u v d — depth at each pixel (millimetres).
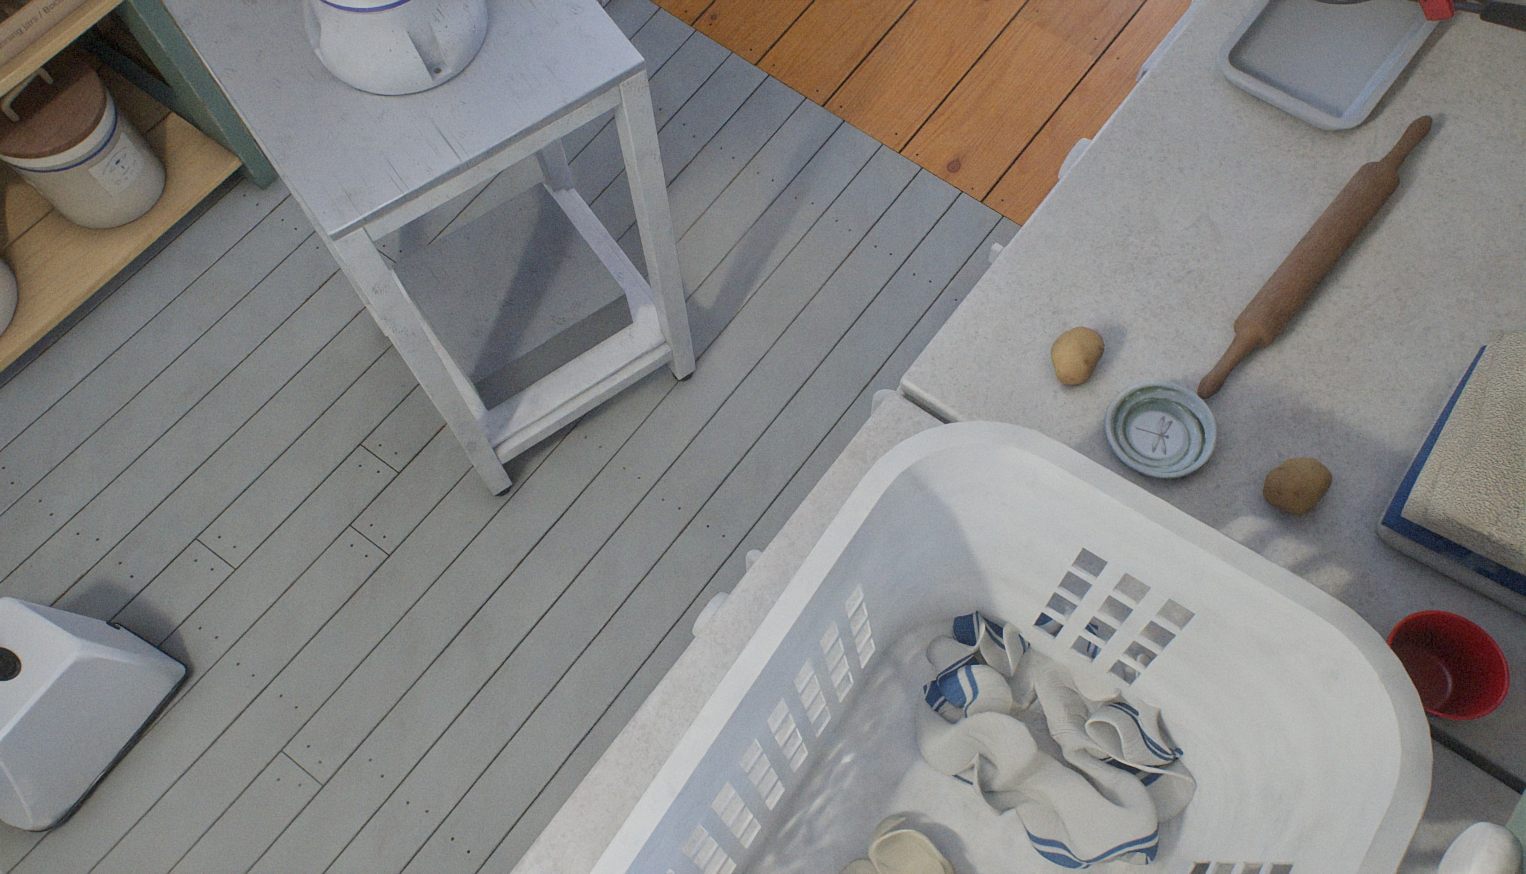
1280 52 1355
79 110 2102
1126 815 1021
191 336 2310
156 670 1974
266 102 1480
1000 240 2349
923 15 2554
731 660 1121
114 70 2437
